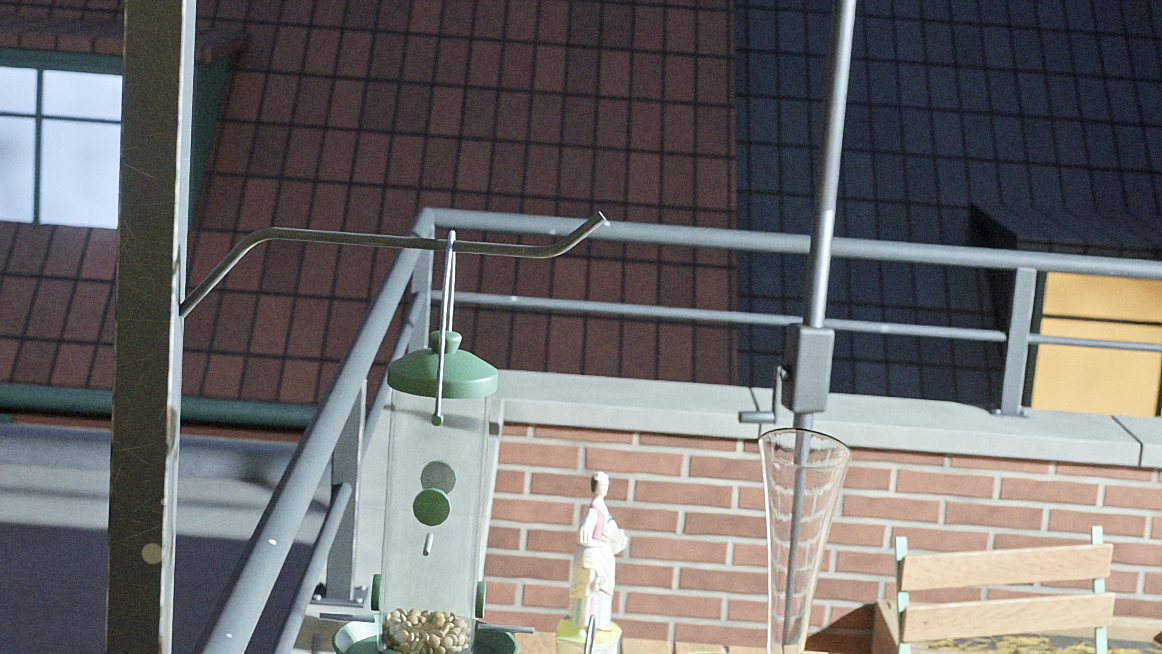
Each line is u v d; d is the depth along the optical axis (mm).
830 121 3633
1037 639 4348
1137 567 4421
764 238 4436
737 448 4365
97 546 5617
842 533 4403
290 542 2145
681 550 4408
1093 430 4431
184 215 1383
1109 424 4499
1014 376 4497
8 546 5560
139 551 1403
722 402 4427
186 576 5429
